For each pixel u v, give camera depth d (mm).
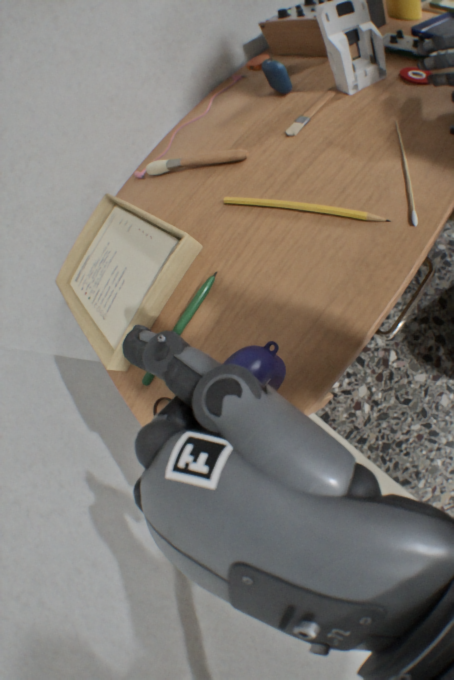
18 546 147
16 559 131
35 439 294
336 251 222
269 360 170
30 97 185
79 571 177
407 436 772
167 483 62
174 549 60
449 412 730
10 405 299
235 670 138
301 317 222
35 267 360
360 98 244
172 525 59
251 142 290
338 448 66
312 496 54
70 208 353
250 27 304
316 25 225
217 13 250
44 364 441
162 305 279
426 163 201
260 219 258
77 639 94
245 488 56
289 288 232
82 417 415
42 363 438
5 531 148
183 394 89
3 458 223
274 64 240
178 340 98
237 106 322
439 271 830
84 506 268
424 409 768
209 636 181
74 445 348
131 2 161
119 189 400
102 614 143
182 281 280
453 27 197
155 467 66
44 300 408
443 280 819
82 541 218
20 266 335
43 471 263
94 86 243
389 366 846
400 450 770
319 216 234
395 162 214
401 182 209
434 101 205
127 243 324
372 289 204
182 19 231
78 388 471
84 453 351
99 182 364
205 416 78
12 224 286
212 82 365
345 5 139
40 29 114
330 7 140
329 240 226
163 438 73
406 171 206
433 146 200
